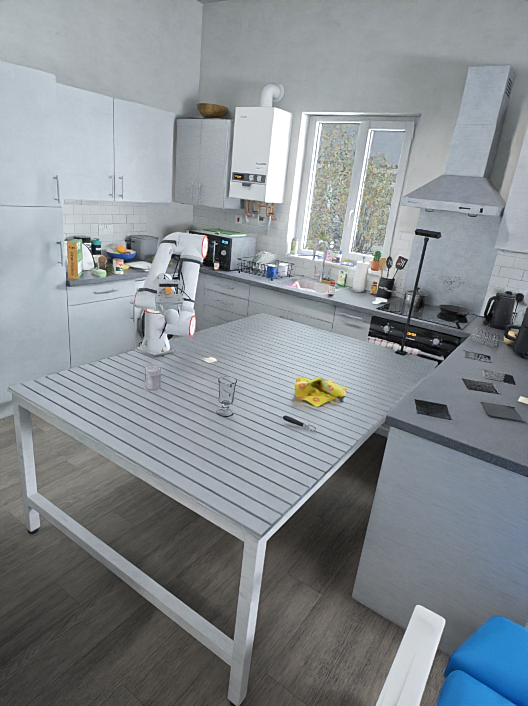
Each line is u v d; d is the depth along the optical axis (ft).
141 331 12.519
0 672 5.102
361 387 7.393
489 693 3.931
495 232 10.363
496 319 9.884
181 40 13.122
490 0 9.464
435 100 10.477
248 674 4.920
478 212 9.115
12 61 9.769
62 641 5.503
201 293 13.535
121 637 5.623
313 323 11.551
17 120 8.430
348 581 6.783
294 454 5.338
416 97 10.690
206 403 6.328
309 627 6.007
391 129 11.488
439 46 10.181
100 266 10.908
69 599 6.043
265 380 7.274
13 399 6.254
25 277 9.384
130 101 12.335
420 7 10.216
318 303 11.332
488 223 10.402
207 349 8.335
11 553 6.653
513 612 5.185
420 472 5.442
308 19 11.710
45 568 6.466
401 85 10.815
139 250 13.200
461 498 5.224
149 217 13.973
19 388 6.198
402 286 11.896
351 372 7.970
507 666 4.202
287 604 6.304
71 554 6.744
